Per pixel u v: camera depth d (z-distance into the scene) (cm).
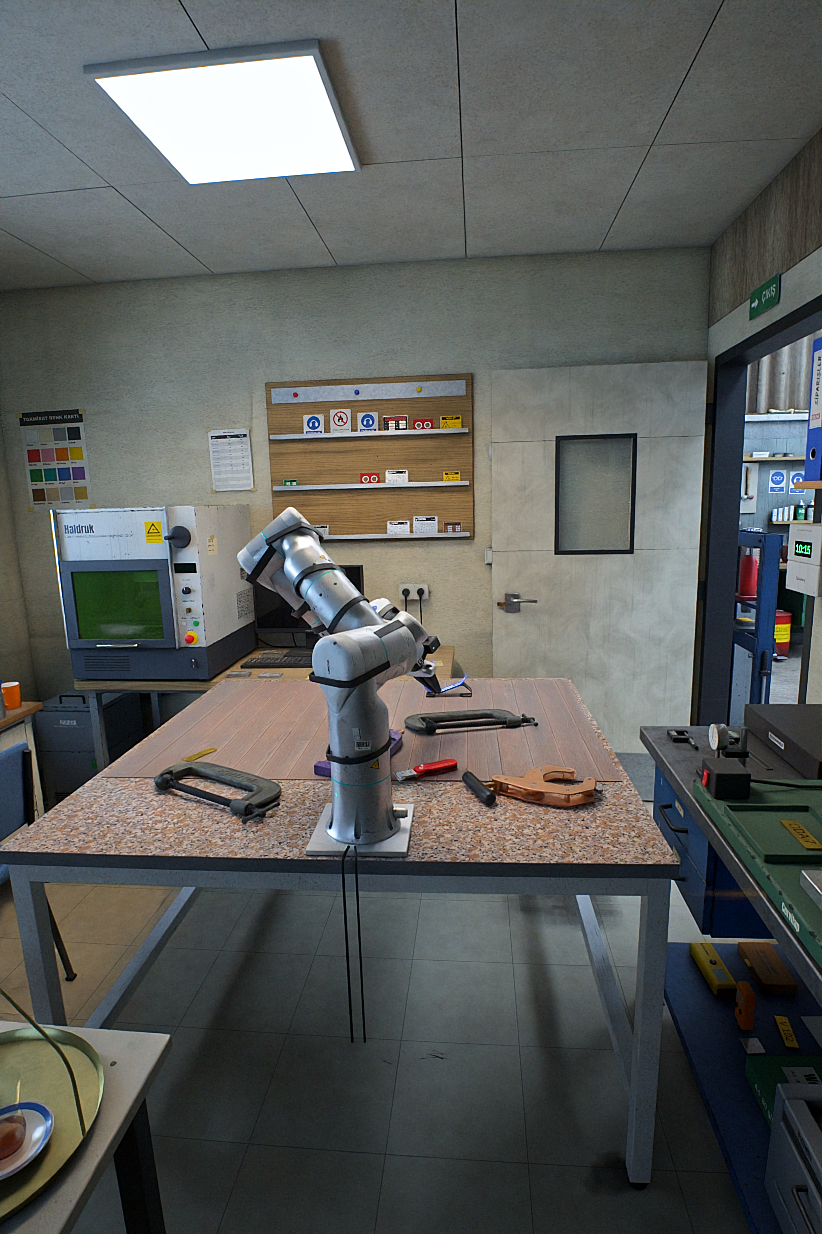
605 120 184.8
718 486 286.0
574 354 295.6
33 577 339.5
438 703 220.5
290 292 301.9
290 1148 148.0
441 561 318.5
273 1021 186.2
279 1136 151.0
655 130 190.2
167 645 259.6
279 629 310.0
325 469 314.0
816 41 151.0
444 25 145.3
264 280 301.9
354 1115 156.2
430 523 313.5
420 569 320.1
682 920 226.1
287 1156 146.1
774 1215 114.2
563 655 307.6
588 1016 185.0
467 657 326.0
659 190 229.1
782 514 607.7
